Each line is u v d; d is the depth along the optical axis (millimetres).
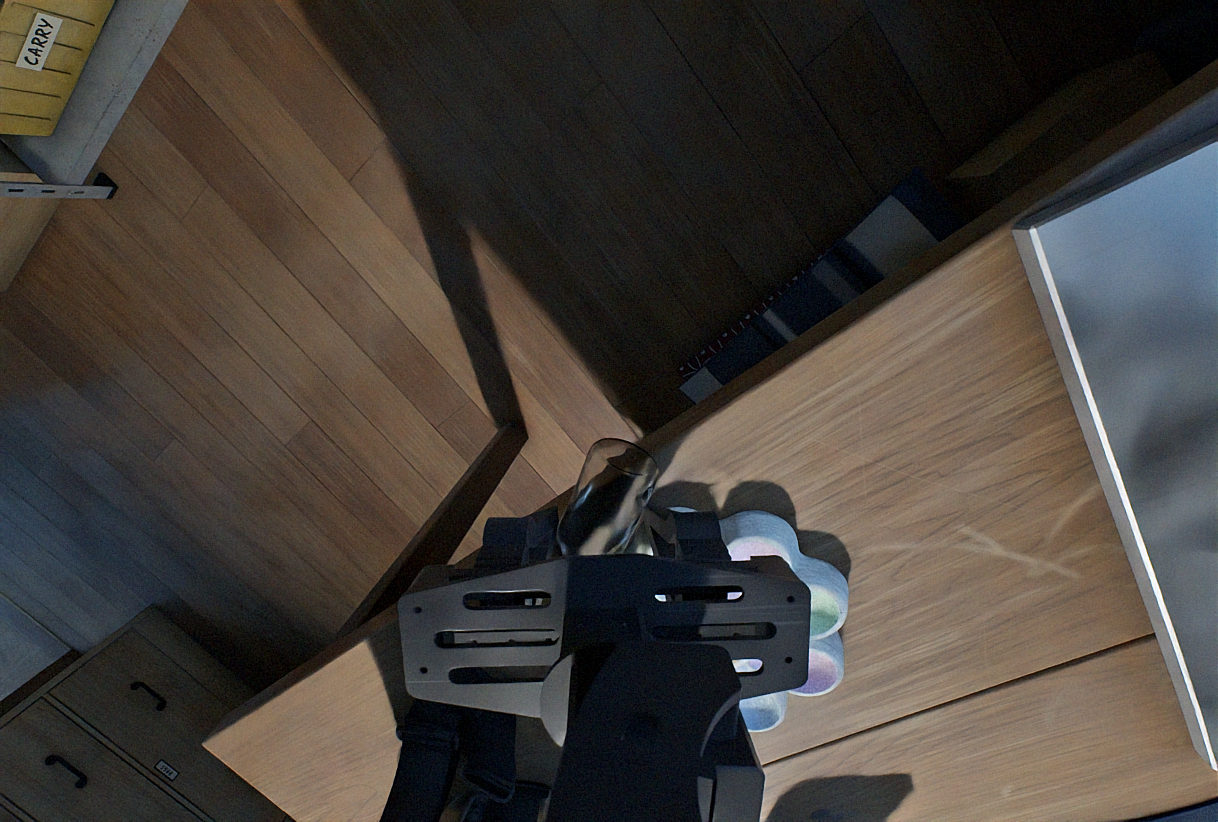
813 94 813
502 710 190
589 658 149
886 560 291
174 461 1315
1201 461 231
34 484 1429
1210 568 248
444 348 1077
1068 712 309
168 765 1368
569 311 1005
